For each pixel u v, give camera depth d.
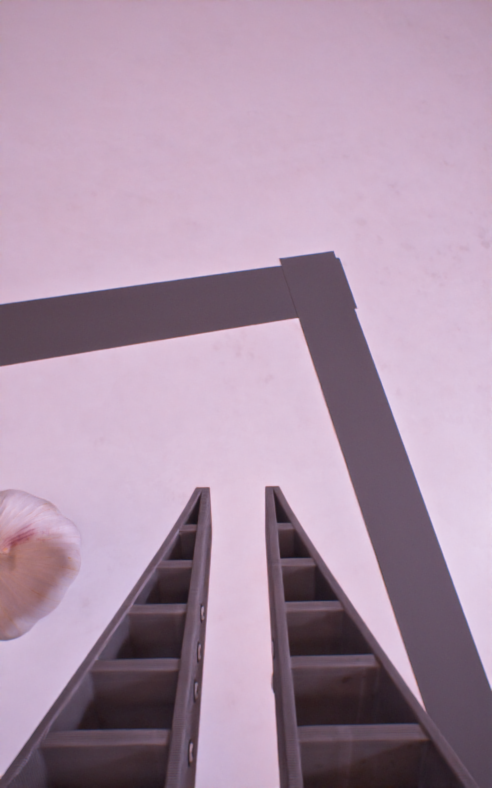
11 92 0.294
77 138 0.291
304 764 0.088
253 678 0.215
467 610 0.238
